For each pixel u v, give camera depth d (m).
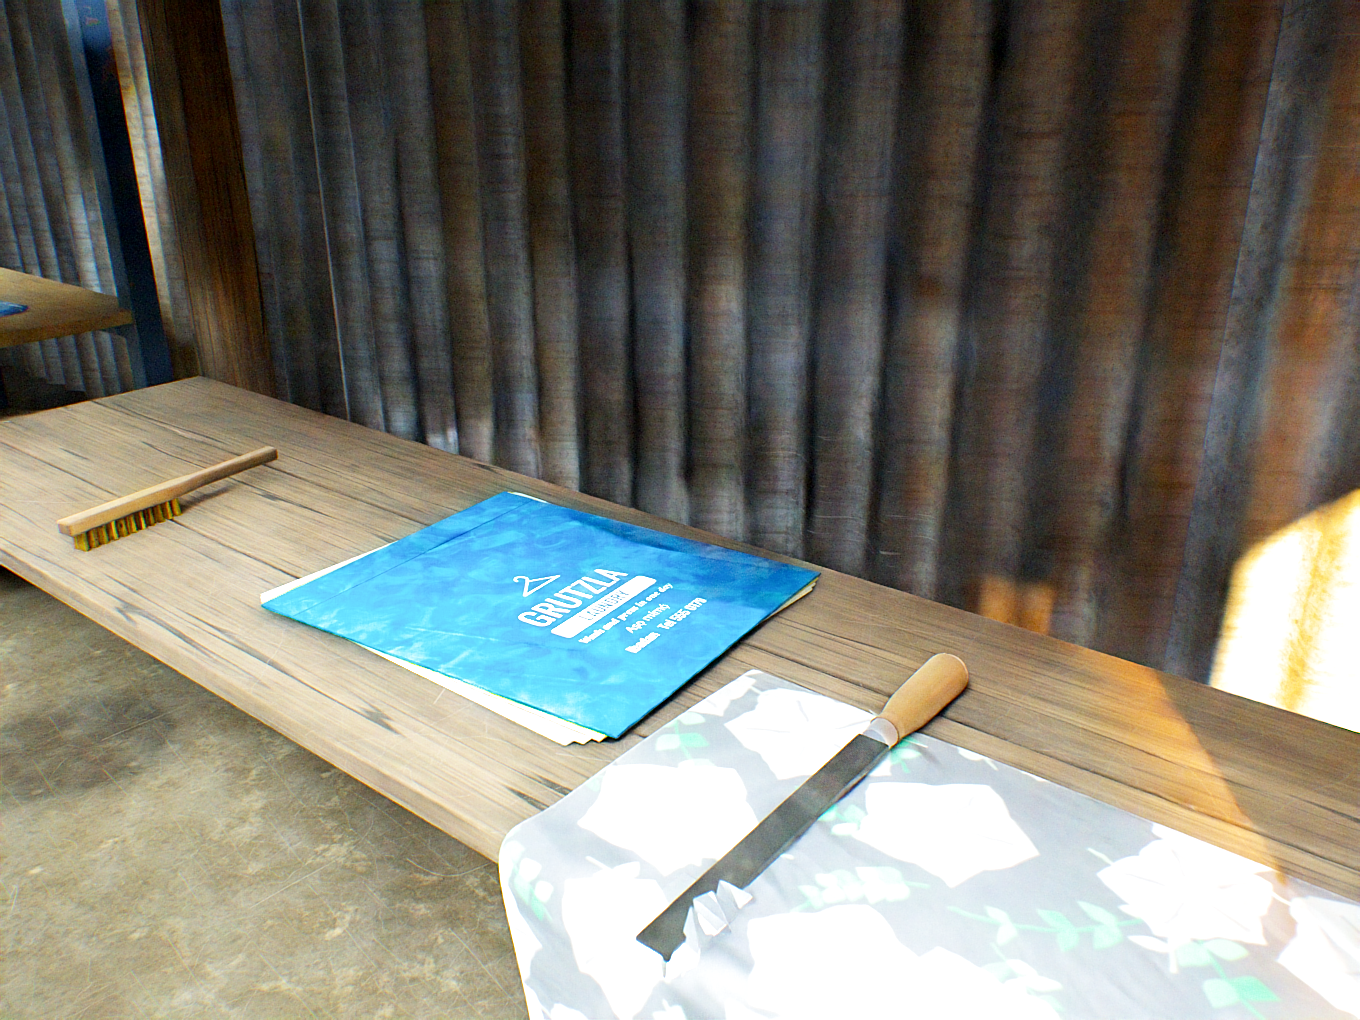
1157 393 0.898
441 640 0.788
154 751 1.068
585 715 0.699
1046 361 0.959
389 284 1.480
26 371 2.319
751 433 1.165
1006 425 1.001
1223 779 0.649
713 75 1.067
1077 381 0.937
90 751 1.068
